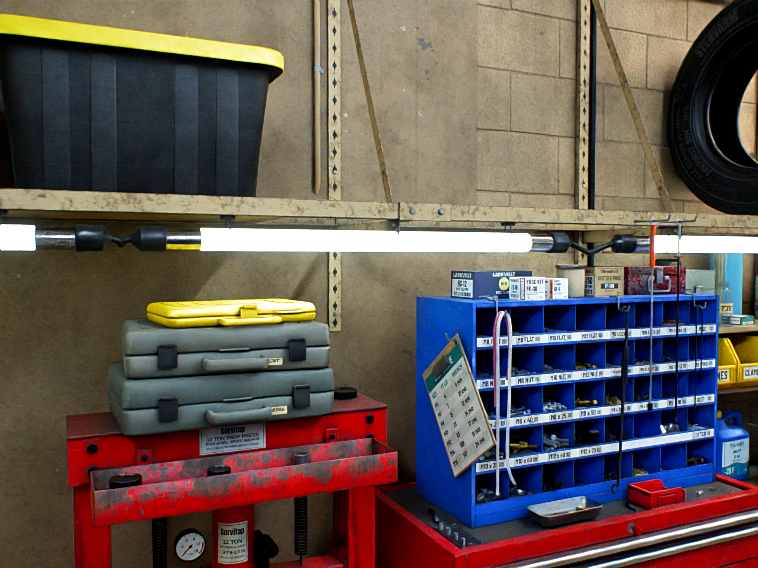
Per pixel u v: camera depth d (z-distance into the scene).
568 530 1.714
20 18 1.305
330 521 2.113
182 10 1.878
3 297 1.724
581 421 2.012
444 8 2.213
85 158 1.408
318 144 2.034
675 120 2.576
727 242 2.159
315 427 1.550
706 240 2.124
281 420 1.516
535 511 1.808
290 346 1.451
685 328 2.036
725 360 2.388
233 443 1.473
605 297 1.958
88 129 1.403
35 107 1.358
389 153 2.151
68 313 1.787
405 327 2.196
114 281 1.830
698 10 2.698
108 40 1.371
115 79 1.410
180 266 1.900
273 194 2.001
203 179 1.511
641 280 2.071
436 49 2.206
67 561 1.807
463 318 1.766
